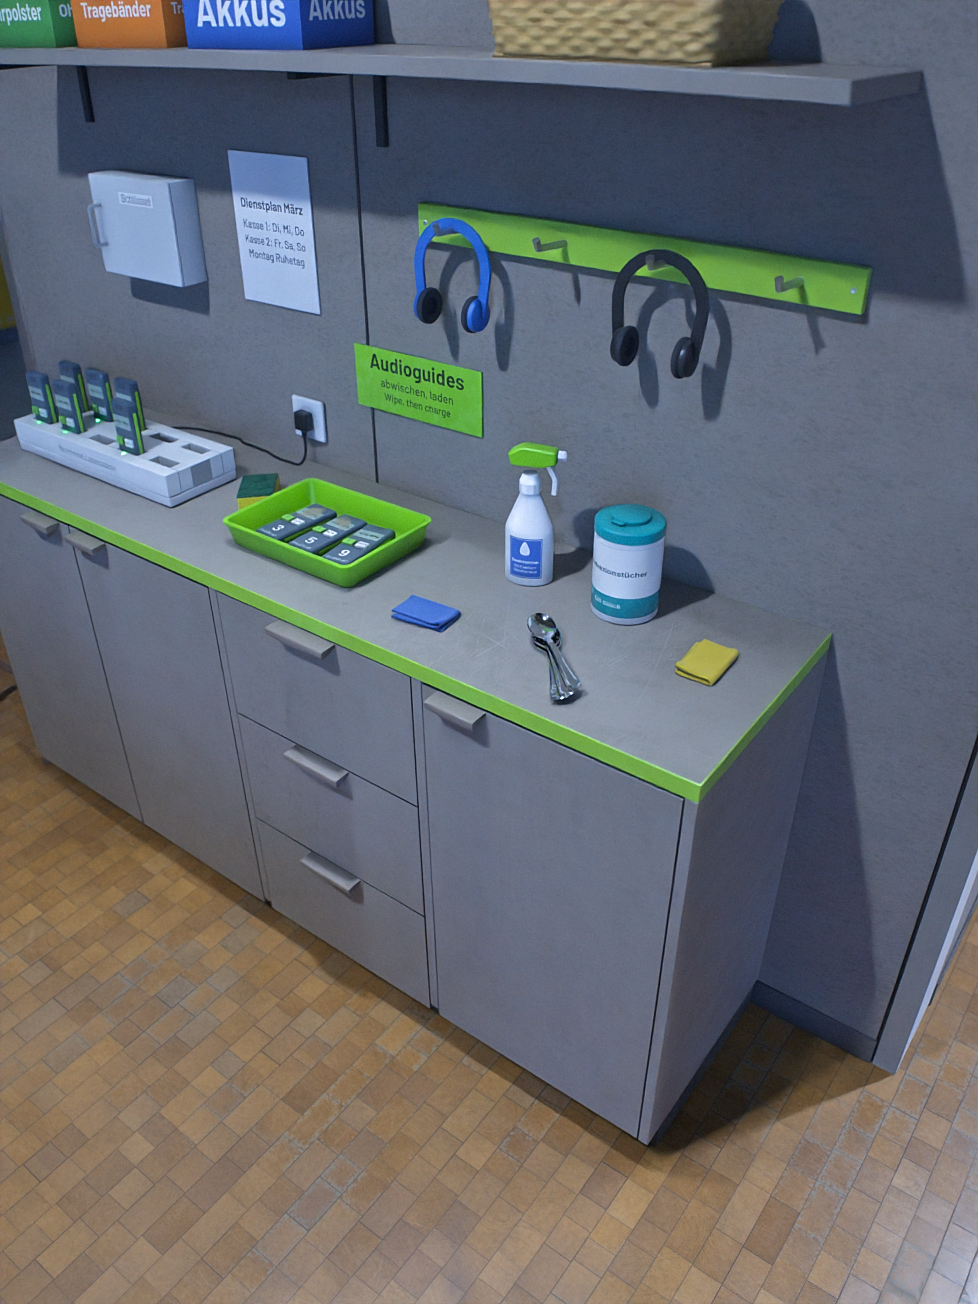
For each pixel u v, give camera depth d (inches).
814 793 69.85
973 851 64.27
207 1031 80.72
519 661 60.85
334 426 82.15
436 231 63.16
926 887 67.68
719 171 54.82
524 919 65.87
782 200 53.53
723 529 64.89
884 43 47.27
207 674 76.14
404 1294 64.11
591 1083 69.92
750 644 62.29
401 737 64.97
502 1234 67.37
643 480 66.85
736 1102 75.41
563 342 65.75
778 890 75.83
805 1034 80.27
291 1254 66.20
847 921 73.14
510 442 72.08
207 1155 71.98
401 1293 64.17
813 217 52.98
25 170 91.58
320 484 77.37
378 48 58.71
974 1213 67.90
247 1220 68.08
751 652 61.56
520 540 66.42
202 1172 70.91
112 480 81.38
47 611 88.08
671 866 55.45
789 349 57.03
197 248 81.38
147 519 76.78
